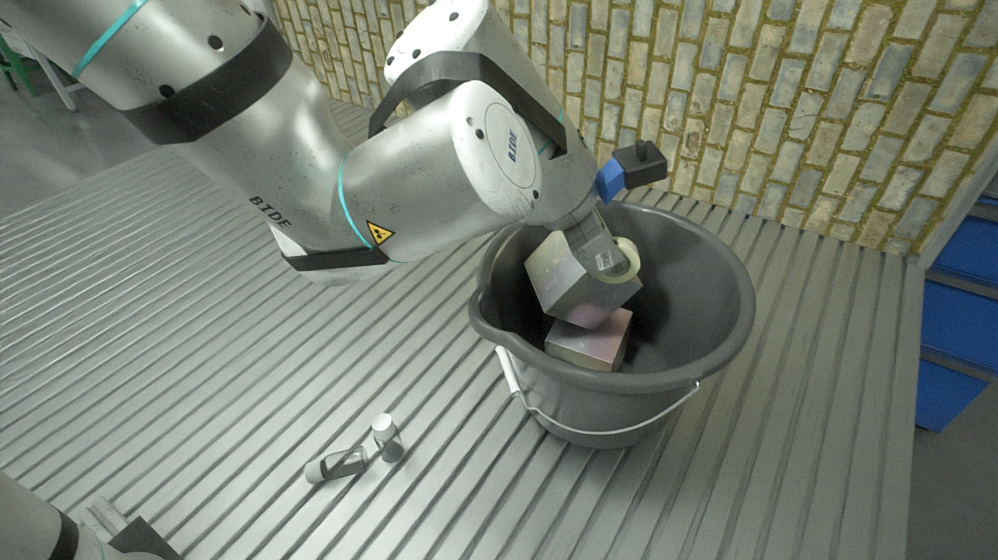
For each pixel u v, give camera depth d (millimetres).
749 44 949
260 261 1086
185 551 647
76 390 839
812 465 713
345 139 397
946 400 1451
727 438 748
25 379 861
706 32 977
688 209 1166
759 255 1036
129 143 3312
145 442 762
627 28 1053
